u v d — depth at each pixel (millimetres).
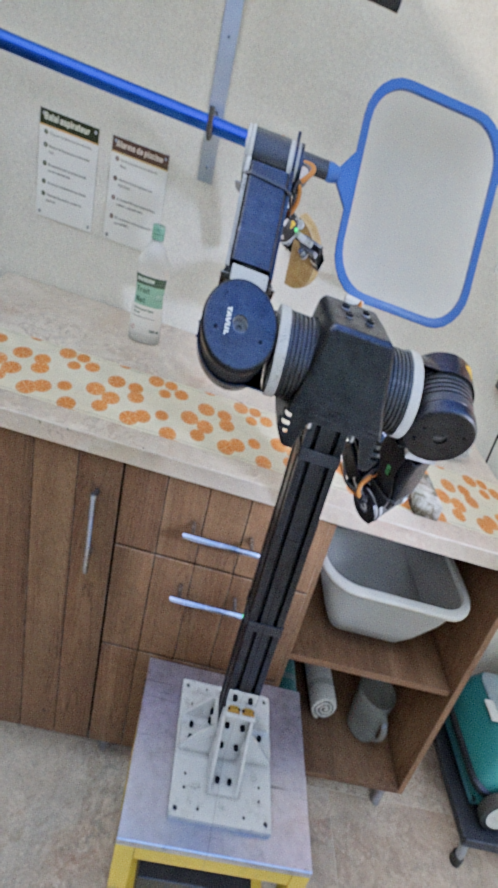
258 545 1073
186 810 903
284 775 1017
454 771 1607
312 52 1171
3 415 916
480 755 1509
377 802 1547
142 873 1020
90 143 1238
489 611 1232
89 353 1161
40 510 1028
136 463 962
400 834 1512
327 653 1290
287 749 1061
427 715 1408
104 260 1358
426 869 1461
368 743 1563
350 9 1139
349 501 1039
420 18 1148
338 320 622
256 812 938
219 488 988
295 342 634
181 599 1080
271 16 1142
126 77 1185
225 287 626
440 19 1149
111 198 1291
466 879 1476
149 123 1226
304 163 803
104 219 1315
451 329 1453
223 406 1171
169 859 880
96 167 1260
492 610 1221
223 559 1087
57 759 1371
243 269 643
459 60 1182
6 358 1034
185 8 1133
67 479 998
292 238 985
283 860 902
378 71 1189
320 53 1172
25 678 1233
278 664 1225
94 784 1354
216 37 1156
